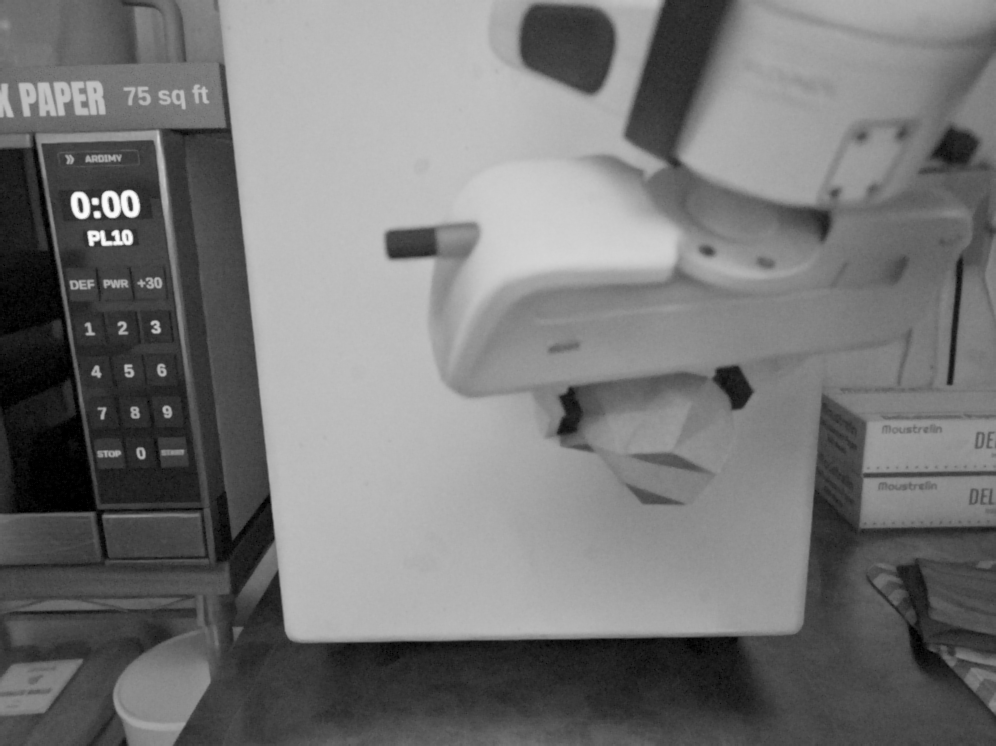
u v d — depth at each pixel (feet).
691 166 0.674
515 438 1.649
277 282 1.575
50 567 2.127
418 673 1.918
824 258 0.847
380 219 1.540
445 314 0.825
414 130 1.498
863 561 2.414
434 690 1.851
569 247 0.724
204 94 1.786
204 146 2.004
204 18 3.221
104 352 1.879
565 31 0.692
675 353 0.917
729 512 1.683
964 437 2.518
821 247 0.829
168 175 1.787
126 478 1.959
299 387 1.629
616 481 1.669
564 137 1.496
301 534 1.712
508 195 0.770
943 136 0.667
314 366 1.617
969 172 0.866
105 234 1.808
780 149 0.620
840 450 2.734
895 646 1.973
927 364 3.533
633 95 0.648
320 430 1.652
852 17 0.536
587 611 1.748
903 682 1.832
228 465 2.121
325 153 1.511
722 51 0.599
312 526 1.707
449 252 0.753
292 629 1.774
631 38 0.654
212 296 2.035
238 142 1.514
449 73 1.471
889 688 1.812
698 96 0.635
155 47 3.252
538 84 1.473
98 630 3.942
